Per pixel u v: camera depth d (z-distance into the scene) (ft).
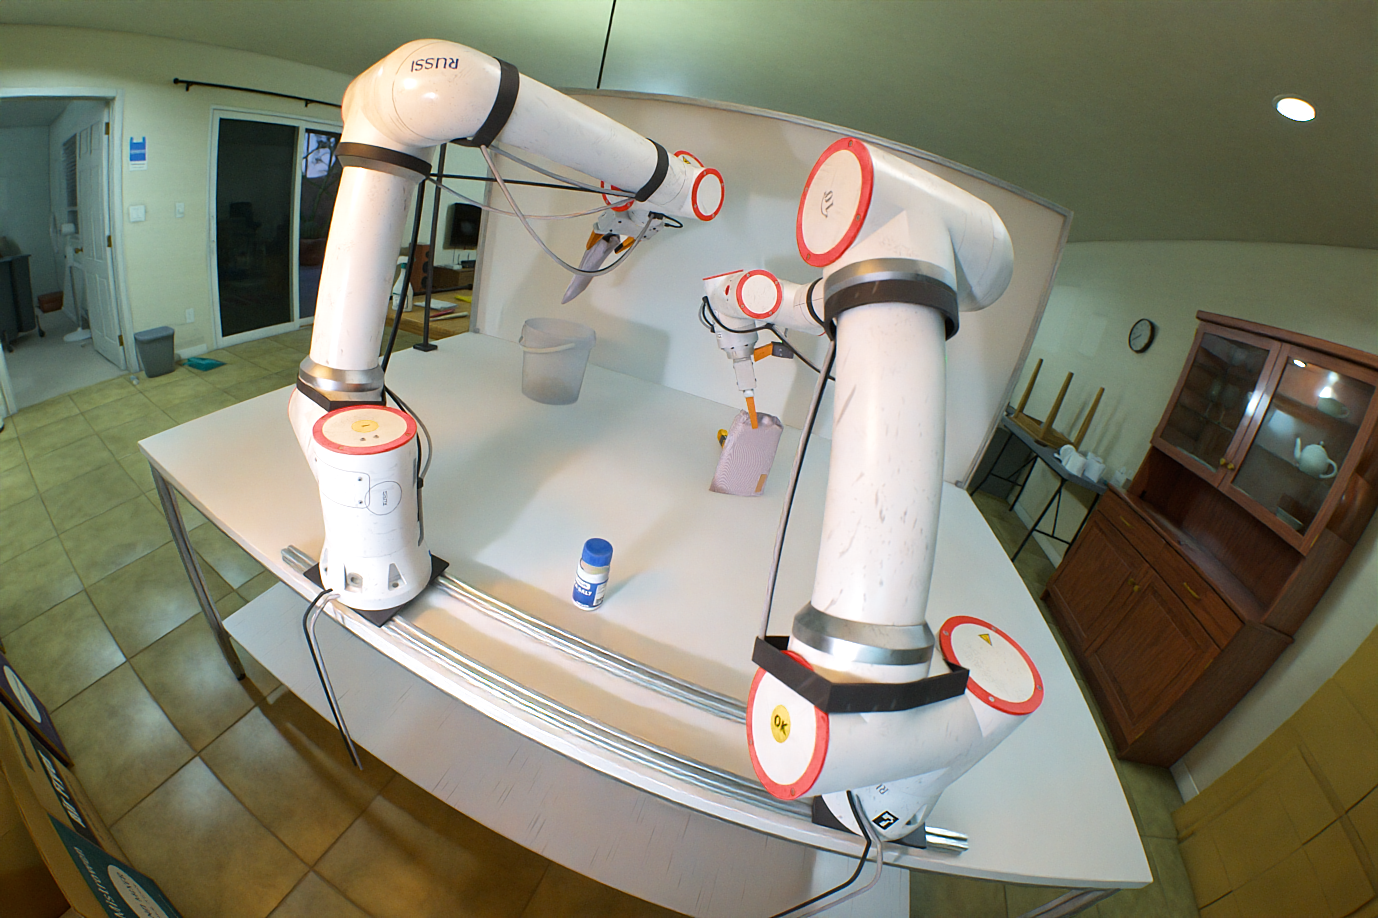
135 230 7.483
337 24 6.966
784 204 3.948
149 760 2.512
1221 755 2.141
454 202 17.675
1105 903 1.753
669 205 2.011
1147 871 0.674
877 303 0.993
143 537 4.648
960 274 1.016
